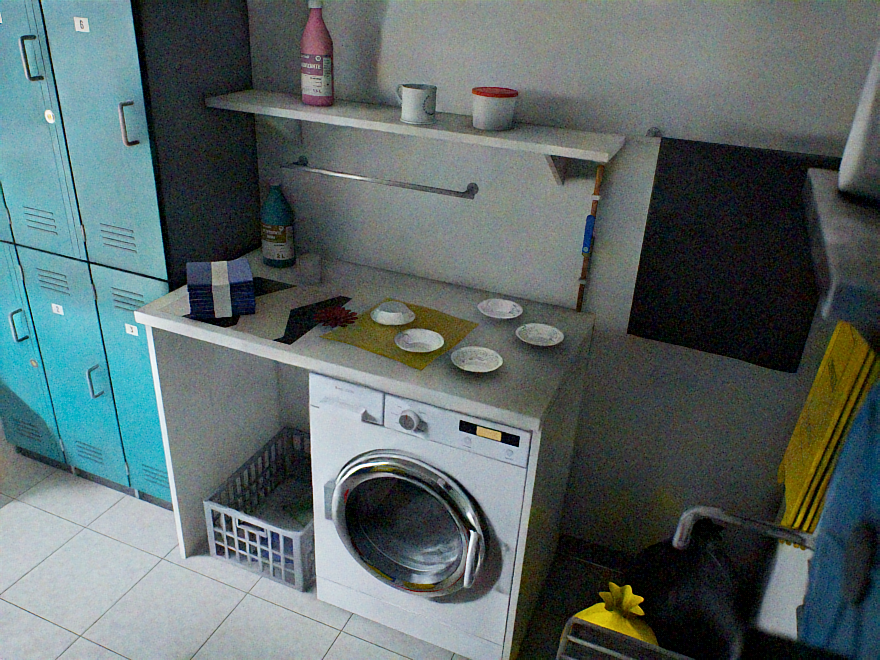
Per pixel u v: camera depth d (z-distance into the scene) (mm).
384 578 1942
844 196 927
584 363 2009
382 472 1782
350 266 2234
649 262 1810
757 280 1721
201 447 2256
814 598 672
